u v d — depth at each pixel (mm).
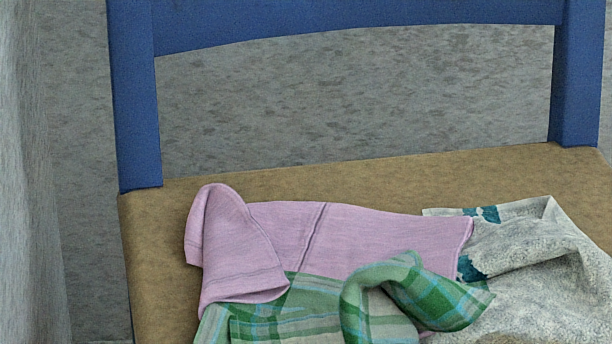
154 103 987
